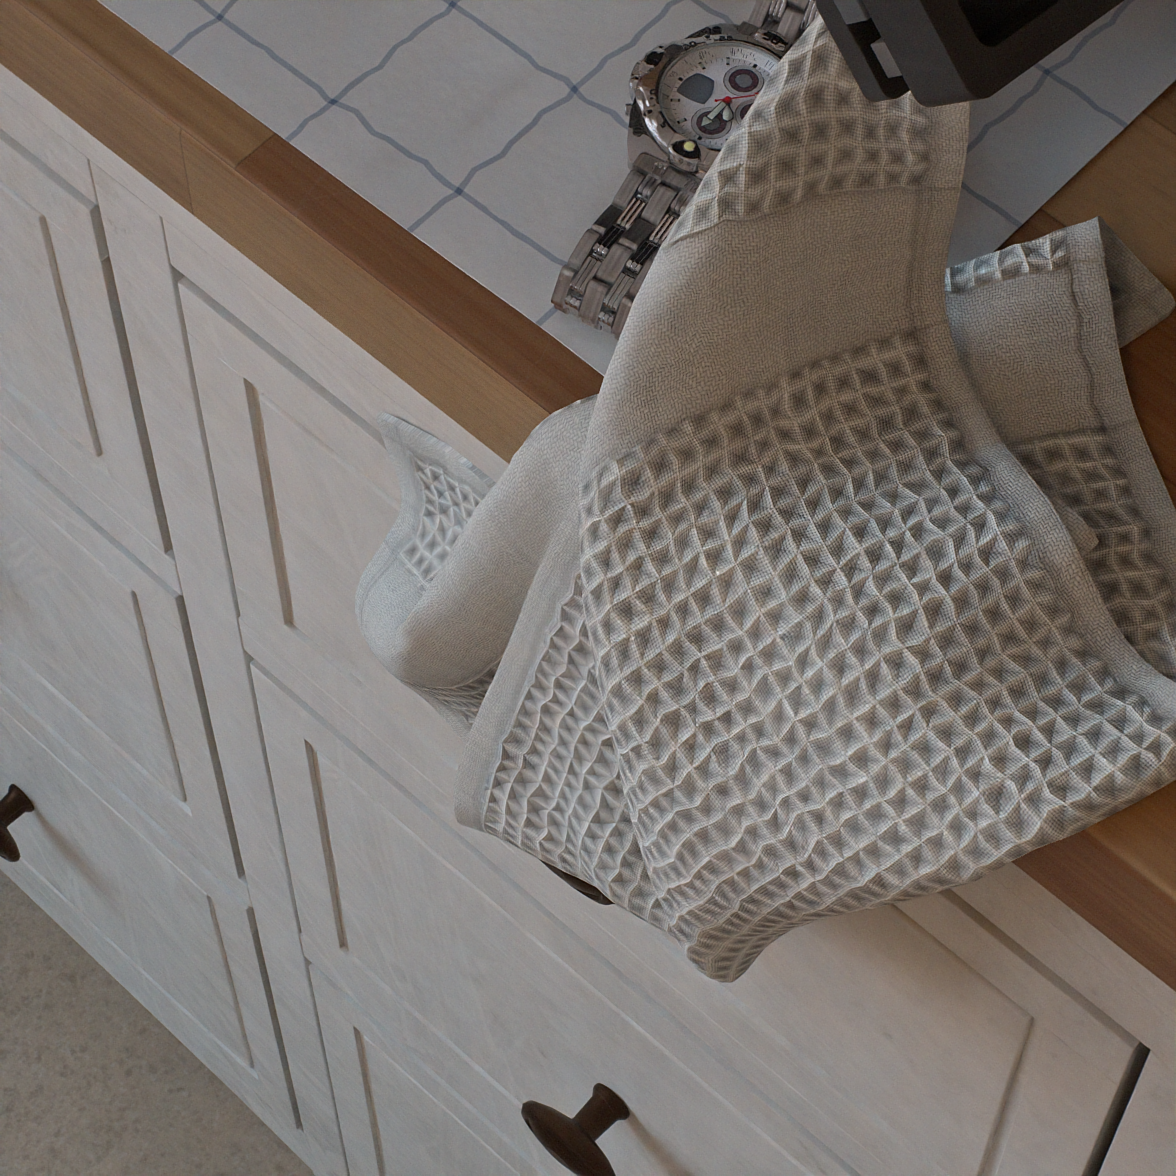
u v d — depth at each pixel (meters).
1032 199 0.751
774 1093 0.952
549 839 0.810
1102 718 0.670
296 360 0.835
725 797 0.703
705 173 0.731
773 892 0.711
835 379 0.702
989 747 0.669
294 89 0.770
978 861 0.669
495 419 0.744
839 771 0.683
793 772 0.691
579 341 0.730
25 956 1.725
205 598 1.034
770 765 0.694
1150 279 0.735
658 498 0.694
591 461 0.696
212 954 1.372
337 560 0.915
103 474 1.022
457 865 1.026
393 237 0.747
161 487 0.990
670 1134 1.057
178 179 0.787
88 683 1.216
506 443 0.748
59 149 0.859
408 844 1.051
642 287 0.685
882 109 0.669
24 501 1.112
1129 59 0.774
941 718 0.673
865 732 0.678
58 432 1.028
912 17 0.546
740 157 0.671
